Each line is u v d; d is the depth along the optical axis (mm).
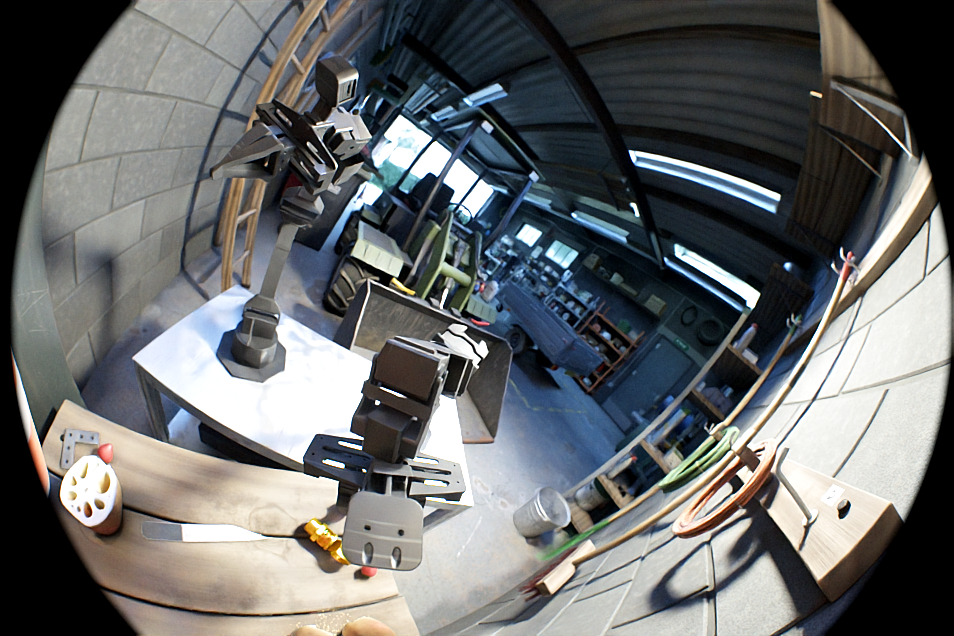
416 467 209
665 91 1380
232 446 471
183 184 569
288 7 370
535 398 3052
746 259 2246
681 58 949
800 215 633
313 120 192
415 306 1533
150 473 108
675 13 616
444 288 1797
